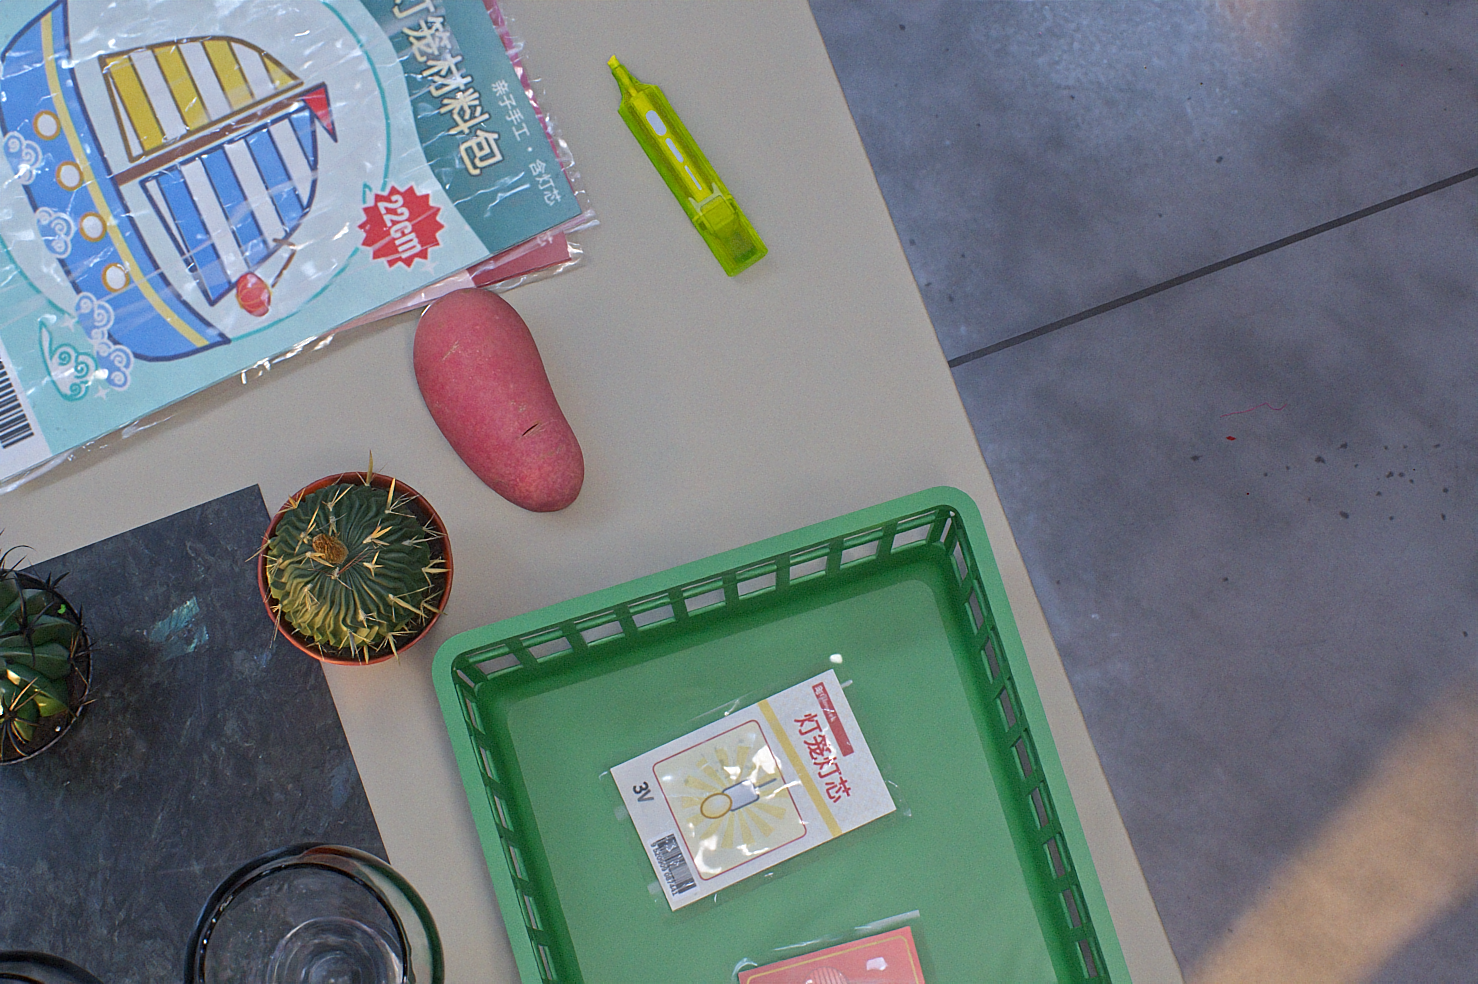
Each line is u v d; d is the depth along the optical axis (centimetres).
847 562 171.0
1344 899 246.5
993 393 252.7
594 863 171.5
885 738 172.3
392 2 177.2
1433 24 256.7
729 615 172.4
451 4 177.1
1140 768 248.2
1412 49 256.4
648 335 176.0
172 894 171.7
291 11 177.2
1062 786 162.0
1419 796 247.6
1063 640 249.8
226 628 173.7
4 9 177.4
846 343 175.8
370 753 172.8
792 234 176.7
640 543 174.3
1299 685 249.0
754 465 174.8
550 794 172.1
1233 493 251.3
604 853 171.6
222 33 177.0
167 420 175.6
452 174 175.7
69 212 175.6
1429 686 248.9
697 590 167.1
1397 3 257.0
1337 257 254.0
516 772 172.2
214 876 171.8
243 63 176.7
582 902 171.2
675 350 175.8
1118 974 160.6
